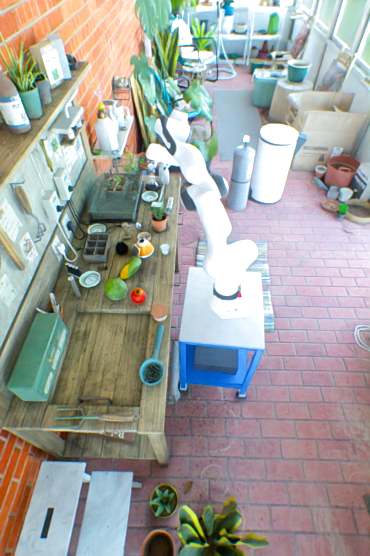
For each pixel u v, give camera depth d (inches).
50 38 50.05
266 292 98.56
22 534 45.47
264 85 181.41
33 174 48.74
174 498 60.73
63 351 48.00
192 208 53.52
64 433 66.78
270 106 190.34
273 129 112.78
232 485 65.69
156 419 41.57
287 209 126.54
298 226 119.76
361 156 136.49
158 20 100.38
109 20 95.16
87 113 77.01
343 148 135.50
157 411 42.24
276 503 63.75
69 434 63.50
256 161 119.88
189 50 205.45
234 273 53.23
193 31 215.70
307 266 106.32
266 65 245.39
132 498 64.20
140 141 154.00
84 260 60.38
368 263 107.30
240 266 50.81
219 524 50.42
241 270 52.25
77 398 44.47
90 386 45.61
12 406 42.59
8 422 41.26
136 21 137.99
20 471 49.63
